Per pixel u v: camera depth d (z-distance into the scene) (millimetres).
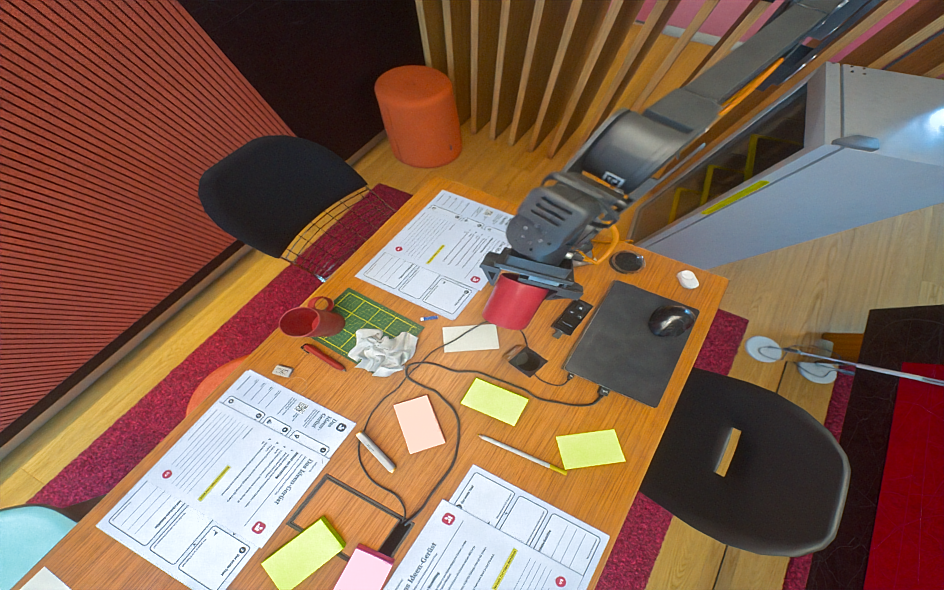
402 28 1261
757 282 1378
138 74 715
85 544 428
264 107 1005
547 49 1233
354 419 493
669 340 525
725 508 457
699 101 181
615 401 504
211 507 444
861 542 709
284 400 503
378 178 1614
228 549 425
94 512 443
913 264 1416
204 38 772
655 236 1154
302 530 435
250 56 878
